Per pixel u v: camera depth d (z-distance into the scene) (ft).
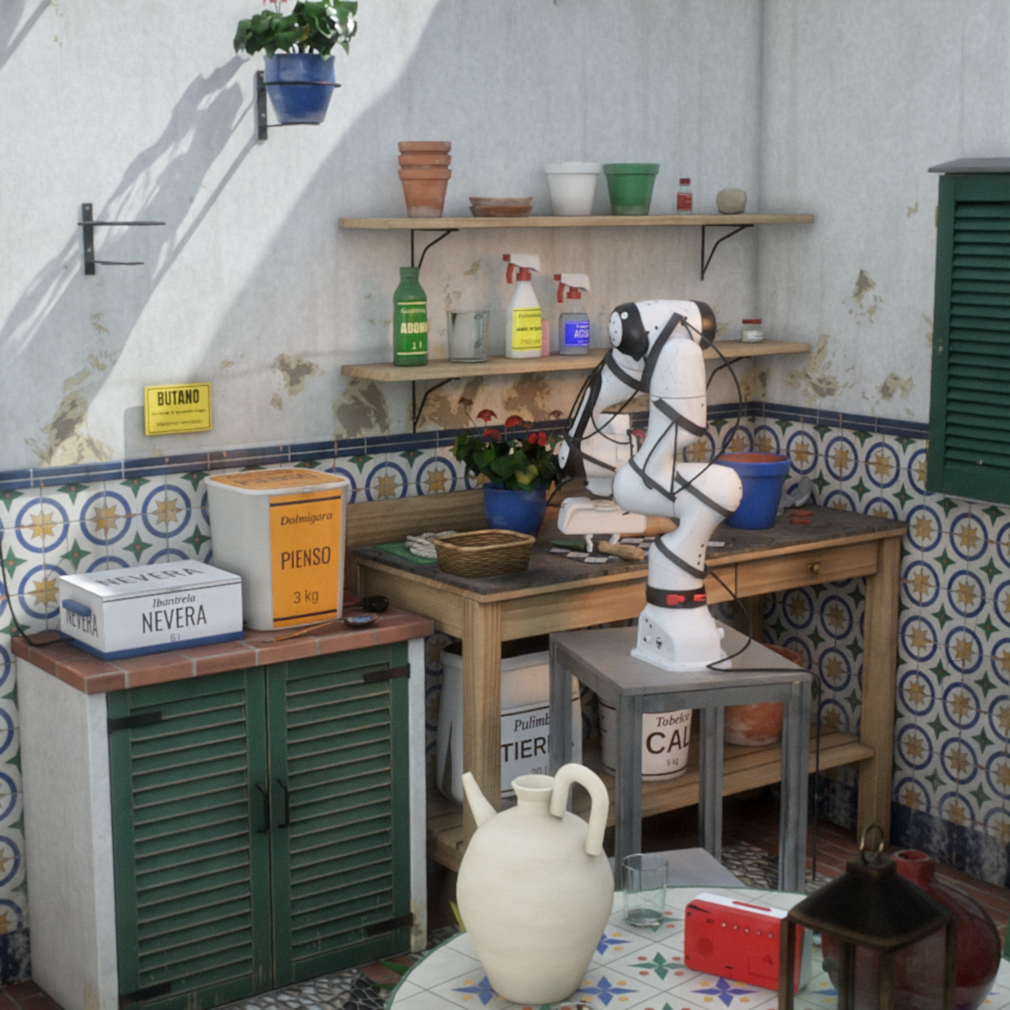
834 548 14.154
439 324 13.756
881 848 5.948
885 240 14.419
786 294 15.384
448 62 13.475
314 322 13.105
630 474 11.581
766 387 15.699
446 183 12.999
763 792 16.236
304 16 11.770
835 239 14.859
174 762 11.541
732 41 15.112
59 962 11.964
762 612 15.917
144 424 12.420
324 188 12.999
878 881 5.843
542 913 6.588
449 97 13.523
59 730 11.528
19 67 11.556
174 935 11.738
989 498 13.434
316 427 13.238
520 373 14.280
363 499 13.534
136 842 11.489
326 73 11.998
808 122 14.971
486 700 12.237
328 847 12.365
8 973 12.354
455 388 13.927
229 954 12.002
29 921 12.364
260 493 11.934
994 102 13.414
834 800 15.510
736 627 15.956
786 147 15.207
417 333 13.103
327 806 12.298
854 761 15.022
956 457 13.663
